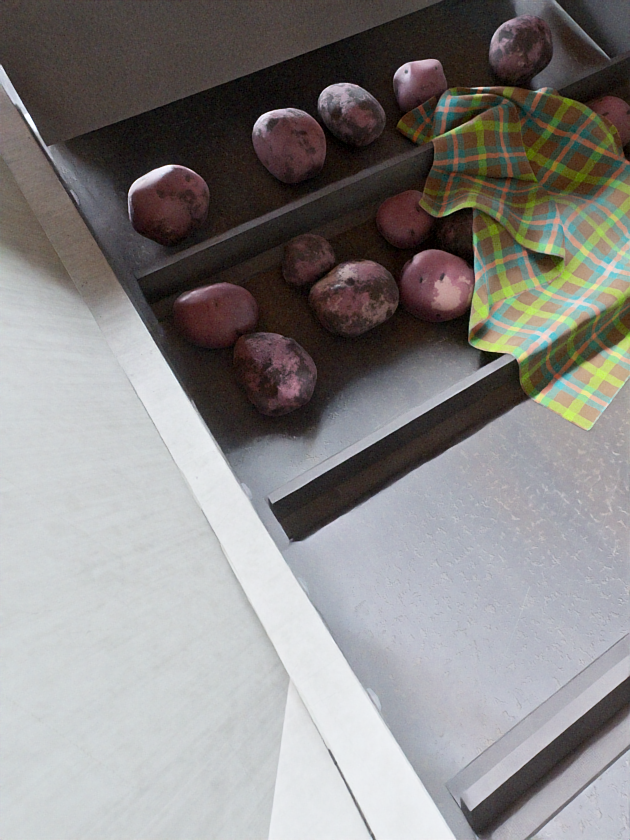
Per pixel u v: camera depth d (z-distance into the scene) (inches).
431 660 15.09
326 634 10.35
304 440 19.26
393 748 8.78
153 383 13.51
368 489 18.38
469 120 23.62
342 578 16.88
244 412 19.51
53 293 12.93
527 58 24.28
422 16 27.07
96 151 22.63
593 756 12.62
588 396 19.89
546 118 22.79
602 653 14.40
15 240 13.02
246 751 9.55
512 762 11.46
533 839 11.97
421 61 23.78
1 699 7.15
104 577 9.39
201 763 8.77
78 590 8.87
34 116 18.65
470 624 15.57
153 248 21.37
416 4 23.09
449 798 12.85
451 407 18.65
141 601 9.69
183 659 9.65
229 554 11.56
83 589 8.95
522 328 19.62
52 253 13.87
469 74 26.09
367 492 18.39
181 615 10.19
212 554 11.84
